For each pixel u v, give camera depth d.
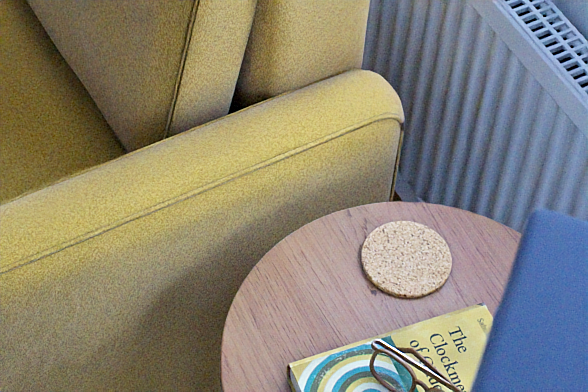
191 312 1.860
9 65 2.017
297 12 1.734
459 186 2.147
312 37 1.780
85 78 1.924
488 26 1.922
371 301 1.688
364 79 1.834
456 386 1.559
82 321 1.747
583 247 0.722
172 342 1.882
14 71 2.012
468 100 2.028
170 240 1.731
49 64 2.029
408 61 2.142
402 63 2.172
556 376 0.675
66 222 1.668
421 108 2.163
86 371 1.827
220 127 1.770
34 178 1.913
